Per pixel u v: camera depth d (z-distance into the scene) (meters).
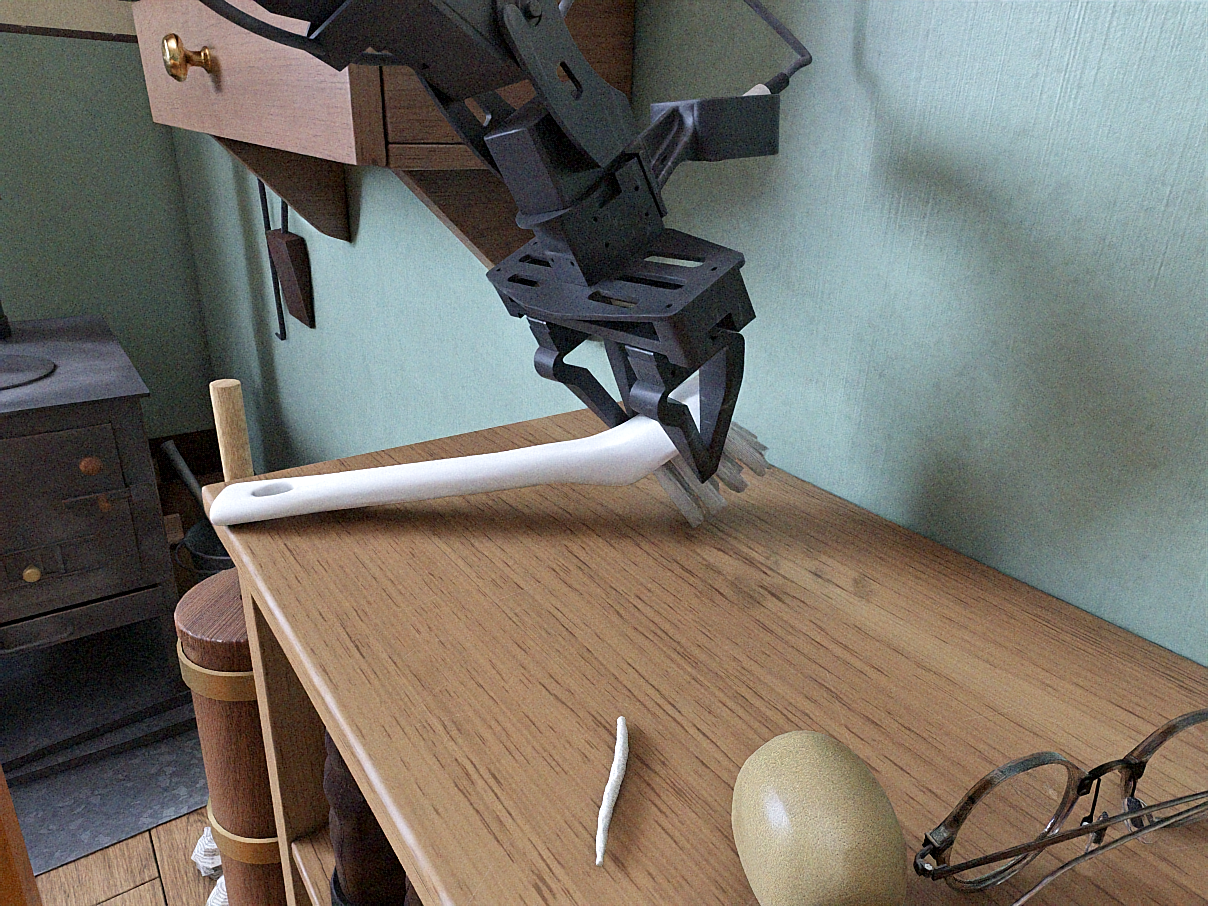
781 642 0.331
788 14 0.430
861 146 0.409
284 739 0.487
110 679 1.365
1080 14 0.321
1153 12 0.302
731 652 0.324
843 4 0.403
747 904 0.222
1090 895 0.230
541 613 0.345
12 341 1.362
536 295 0.364
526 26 0.286
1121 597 0.351
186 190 1.830
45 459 1.117
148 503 1.216
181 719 1.281
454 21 0.271
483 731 0.279
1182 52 0.298
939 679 0.313
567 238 0.335
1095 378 0.341
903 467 0.426
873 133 0.402
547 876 0.228
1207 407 0.312
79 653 1.426
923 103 0.379
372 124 0.455
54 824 1.098
